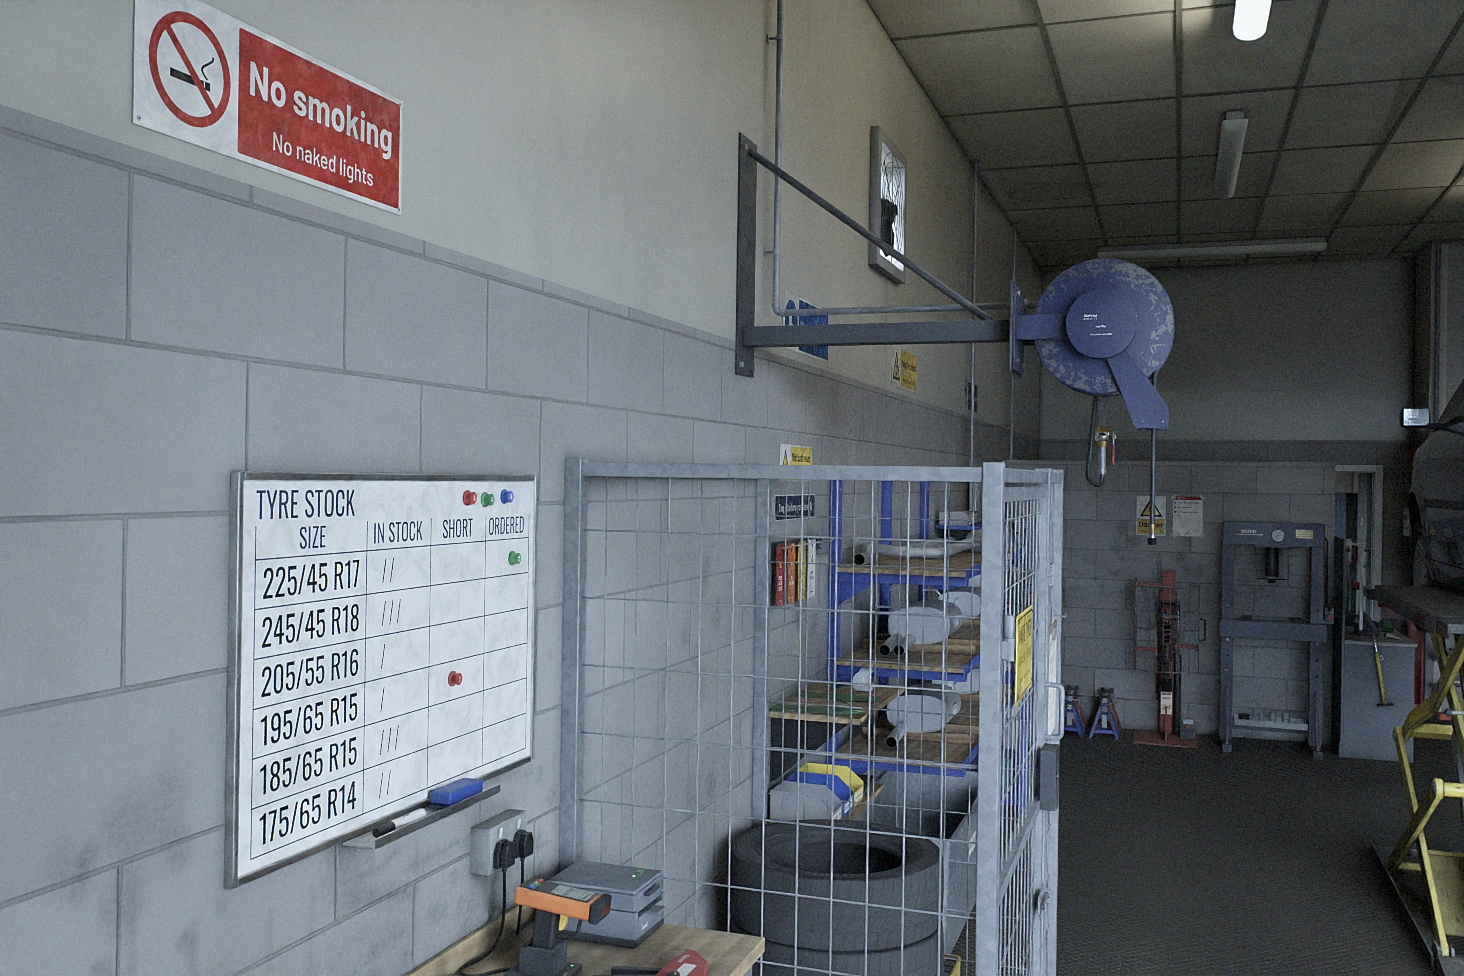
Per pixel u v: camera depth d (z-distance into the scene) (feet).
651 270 10.668
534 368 8.758
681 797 11.488
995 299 30.463
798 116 14.674
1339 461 37.401
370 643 6.952
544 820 8.991
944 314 23.920
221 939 5.951
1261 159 25.987
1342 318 37.397
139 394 5.436
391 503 7.119
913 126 20.928
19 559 4.884
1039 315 11.695
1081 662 31.760
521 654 8.558
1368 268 37.173
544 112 8.843
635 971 7.676
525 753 8.630
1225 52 19.598
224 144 5.886
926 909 11.309
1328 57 19.737
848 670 16.130
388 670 7.115
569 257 9.236
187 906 5.743
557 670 9.148
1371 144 24.664
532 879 7.865
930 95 21.982
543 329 8.874
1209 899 18.592
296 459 6.409
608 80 9.819
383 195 7.062
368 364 6.967
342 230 6.734
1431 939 17.002
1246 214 31.323
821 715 13.508
